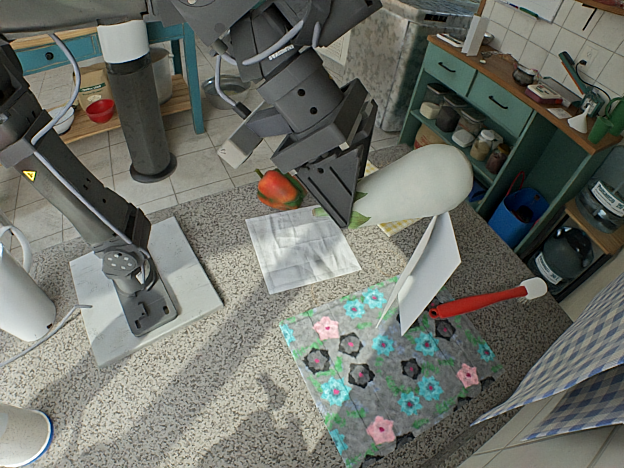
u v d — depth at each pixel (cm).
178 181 196.1
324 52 312.6
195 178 199.2
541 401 34.6
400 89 221.1
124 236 37.2
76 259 51.8
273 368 46.5
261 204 66.7
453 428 42.7
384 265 60.4
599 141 115.5
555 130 156.9
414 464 39.2
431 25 188.7
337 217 33.7
